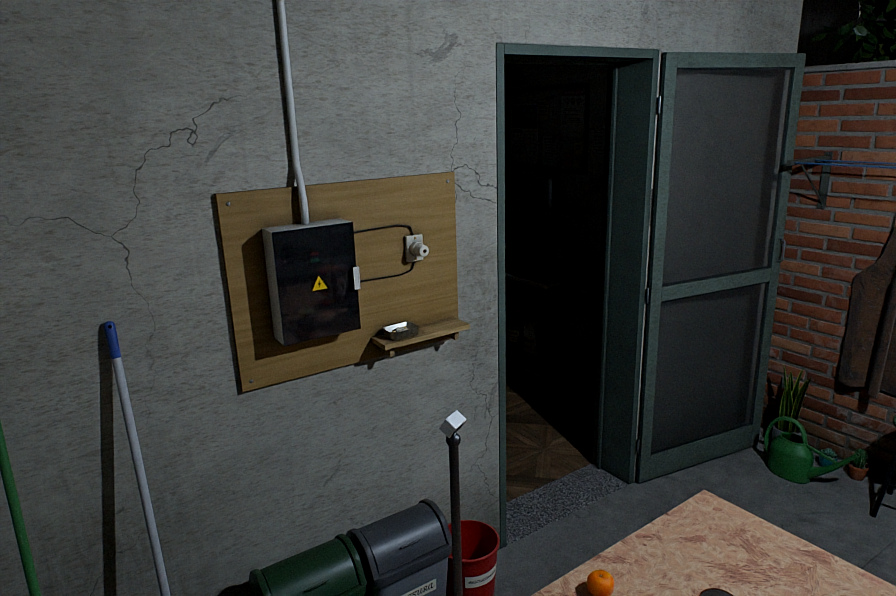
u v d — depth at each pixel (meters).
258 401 1.945
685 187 2.803
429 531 2.149
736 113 2.820
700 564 1.528
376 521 2.171
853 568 1.499
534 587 2.497
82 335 1.631
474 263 2.298
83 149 1.543
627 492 3.092
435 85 2.048
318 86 1.834
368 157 1.971
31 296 1.549
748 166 2.930
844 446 3.294
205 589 1.984
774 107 3.142
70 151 1.529
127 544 1.815
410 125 2.029
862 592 1.425
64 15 1.464
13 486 1.550
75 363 1.636
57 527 1.700
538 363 4.264
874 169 2.936
